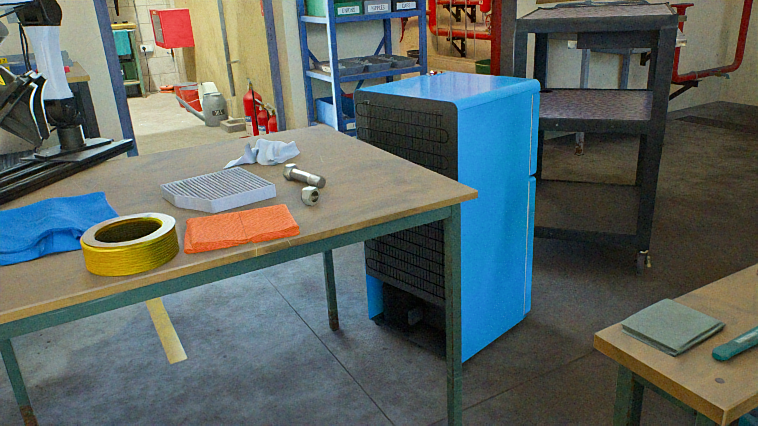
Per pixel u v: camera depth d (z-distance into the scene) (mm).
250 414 1862
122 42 7014
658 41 2218
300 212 1282
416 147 1850
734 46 5357
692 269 2583
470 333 2006
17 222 1266
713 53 5342
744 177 3619
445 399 1878
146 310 2500
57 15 1610
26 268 1092
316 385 1976
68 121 1674
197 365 2117
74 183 1564
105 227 1120
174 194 1344
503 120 1860
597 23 2222
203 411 1887
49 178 1565
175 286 1096
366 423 1796
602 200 2858
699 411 1018
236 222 1214
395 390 1931
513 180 1980
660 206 3263
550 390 1893
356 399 1900
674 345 1109
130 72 7328
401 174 1491
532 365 2016
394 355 2109
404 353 2117
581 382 1922
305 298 2521
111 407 1931
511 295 2143
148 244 1040
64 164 1629
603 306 2340
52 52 1624
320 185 1419
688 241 2841
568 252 2797
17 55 2785
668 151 4192
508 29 4265
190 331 2329
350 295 2525
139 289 1065
